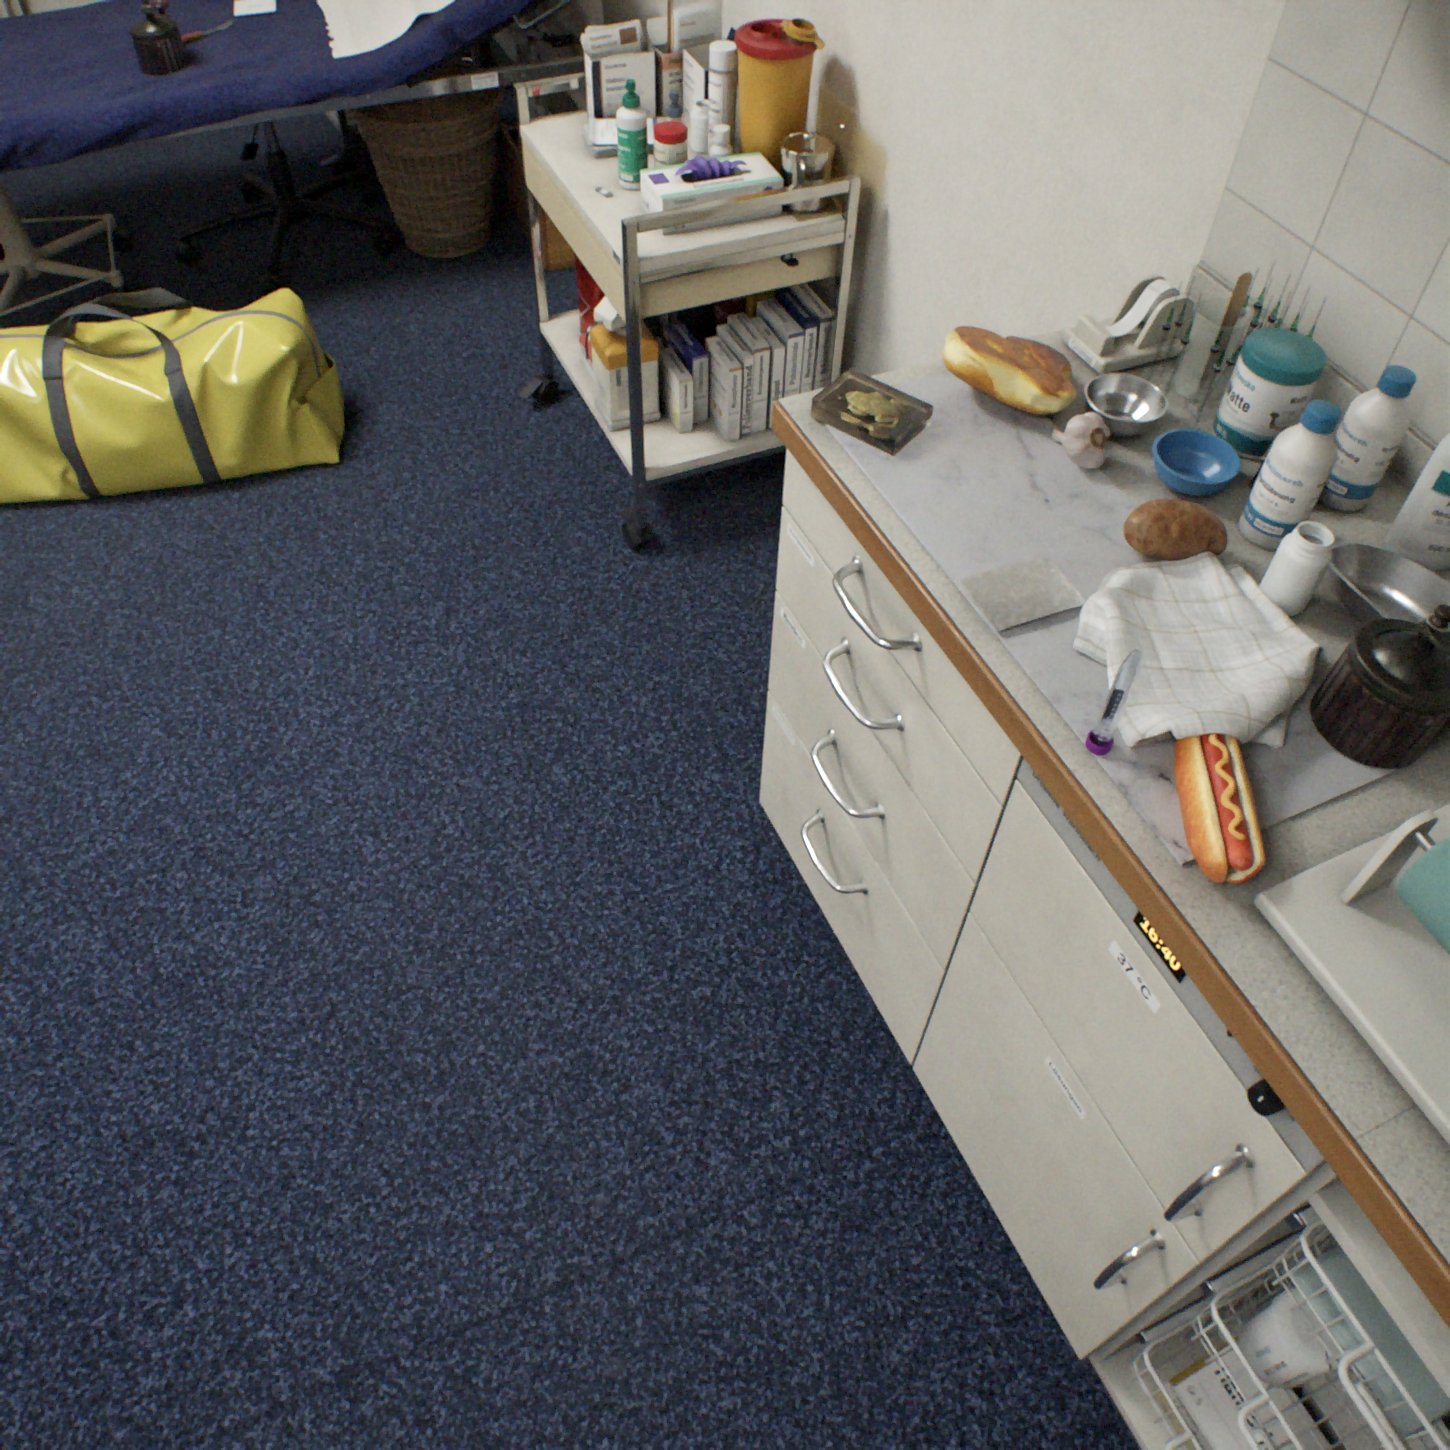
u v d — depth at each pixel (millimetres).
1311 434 1103
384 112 2899
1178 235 1485
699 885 1977
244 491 2595
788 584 1522
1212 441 1255
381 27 2615
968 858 1281
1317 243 1286
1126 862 958
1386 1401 955
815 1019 1828
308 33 2639
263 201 3436
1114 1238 1230
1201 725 968
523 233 3329
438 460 2673
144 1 2409
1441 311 1174
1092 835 994
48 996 1820
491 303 3093
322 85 2502
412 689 2238
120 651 2286
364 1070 1759
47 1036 1778
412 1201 1639
